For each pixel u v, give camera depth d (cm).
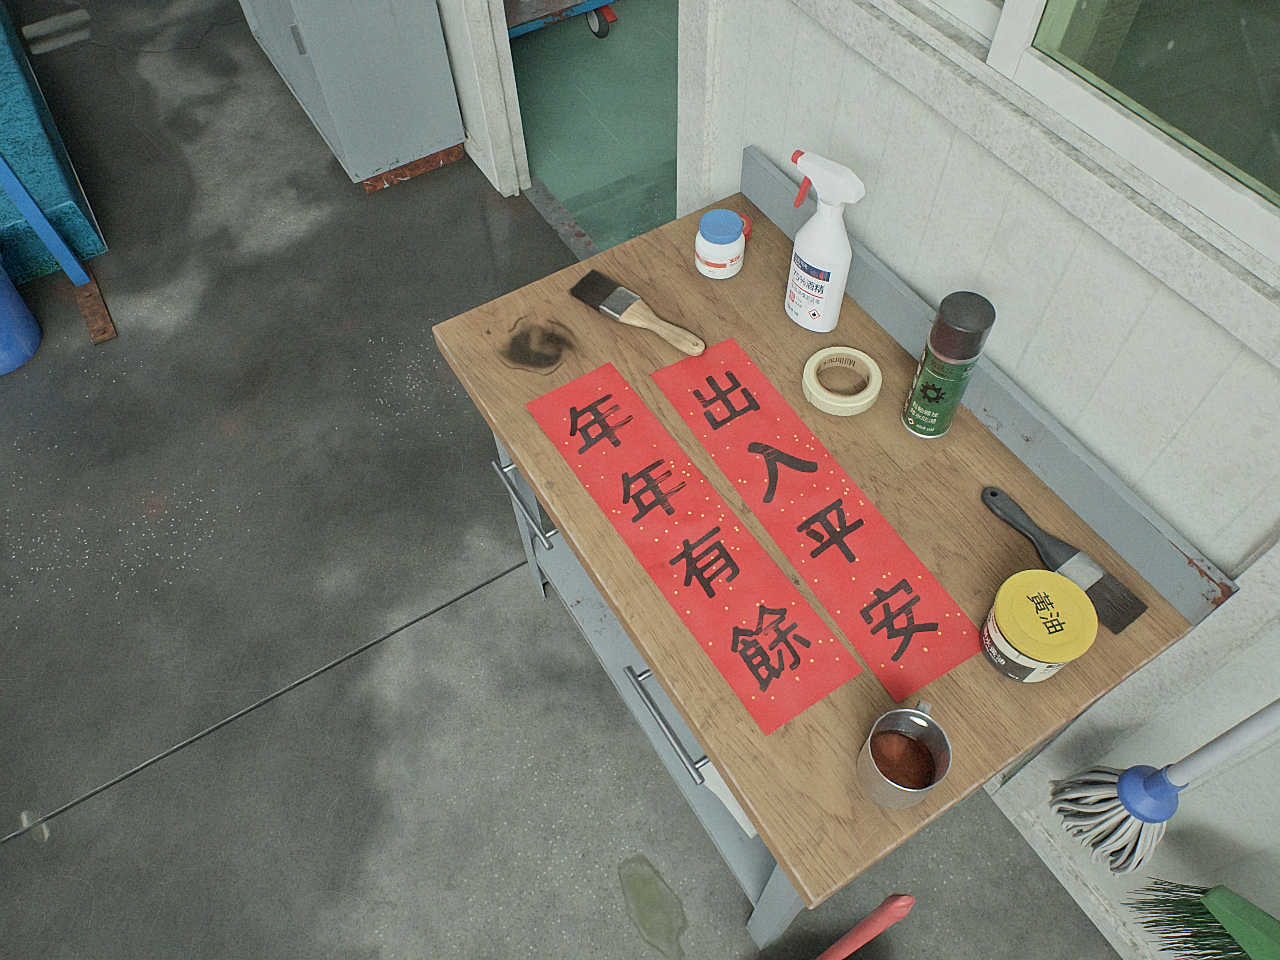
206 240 262.2
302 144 285.9
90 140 288.6
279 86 303.0
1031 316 109.6
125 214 268.9
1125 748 132.9
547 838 170.4
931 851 168.1
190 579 201.6
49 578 202.3
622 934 161.3
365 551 204.9
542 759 178.6
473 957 159.6
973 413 120.9
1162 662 114.3
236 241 261.8
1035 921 161.4
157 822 173.1
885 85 113.1
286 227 264.7
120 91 302.8
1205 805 123.2
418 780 176.7
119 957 160.5
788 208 136.8
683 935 161.1
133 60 312.6
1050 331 108.0
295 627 194.9
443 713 184.0
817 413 121.7
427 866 168.0
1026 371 114.7
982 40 100.6
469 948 160.4
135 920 163.7
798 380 124.9
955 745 97.0
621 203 268.3
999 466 116.6
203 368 235.5
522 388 124.8
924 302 121.7
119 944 161.6
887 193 122.1
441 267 254.6
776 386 124.4
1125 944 154.8
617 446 119.2
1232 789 117.2
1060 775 147.7
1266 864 118.1
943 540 110.7
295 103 297.7
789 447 118.7
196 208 269.9
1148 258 89.4
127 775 178.1
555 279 136.3
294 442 222.0
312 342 239.9
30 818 173.8
